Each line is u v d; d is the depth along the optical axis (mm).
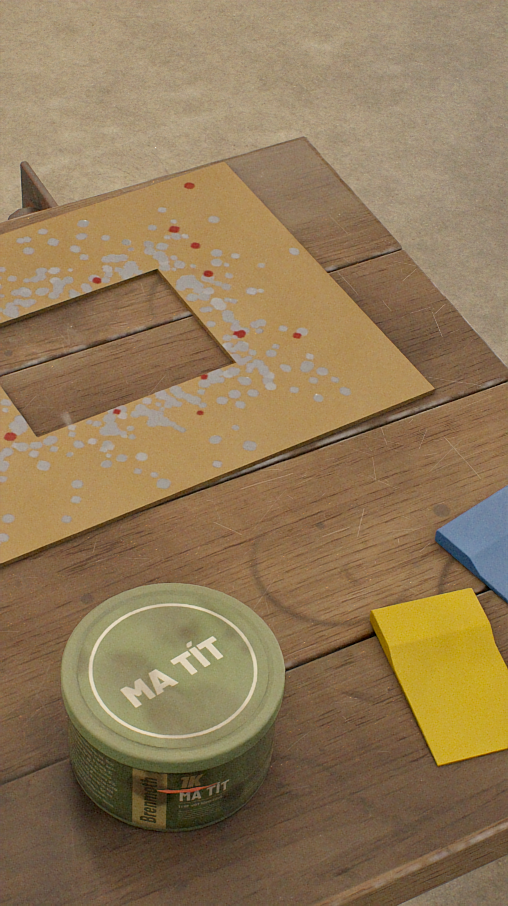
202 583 1143
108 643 1018
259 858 1012
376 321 1316
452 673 1100
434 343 1303
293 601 1137
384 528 1182
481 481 1214
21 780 1039
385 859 1015
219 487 1199
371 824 1030
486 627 1118
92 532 1167
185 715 987
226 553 1161
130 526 1172
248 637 1025
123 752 969
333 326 1304
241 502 1191
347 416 1243
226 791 1006
